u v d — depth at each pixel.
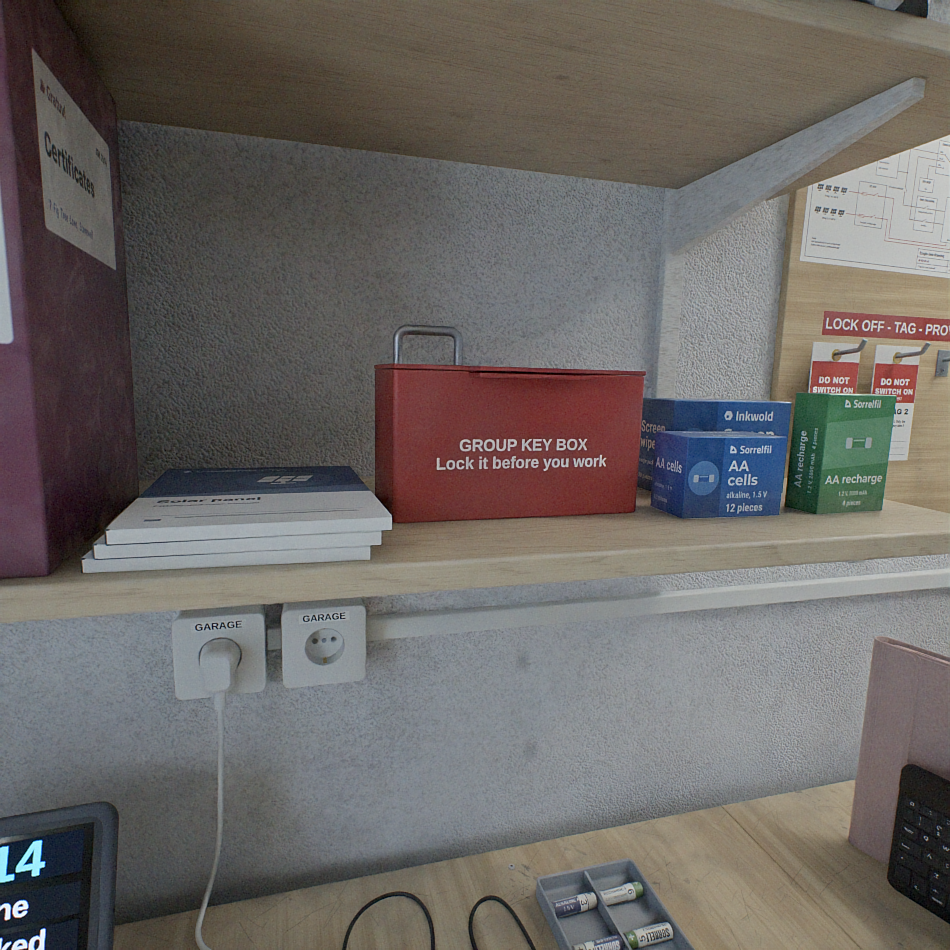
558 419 0.476
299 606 0.643
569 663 0.782
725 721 0.867
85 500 0.378
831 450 0.514
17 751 0.619
